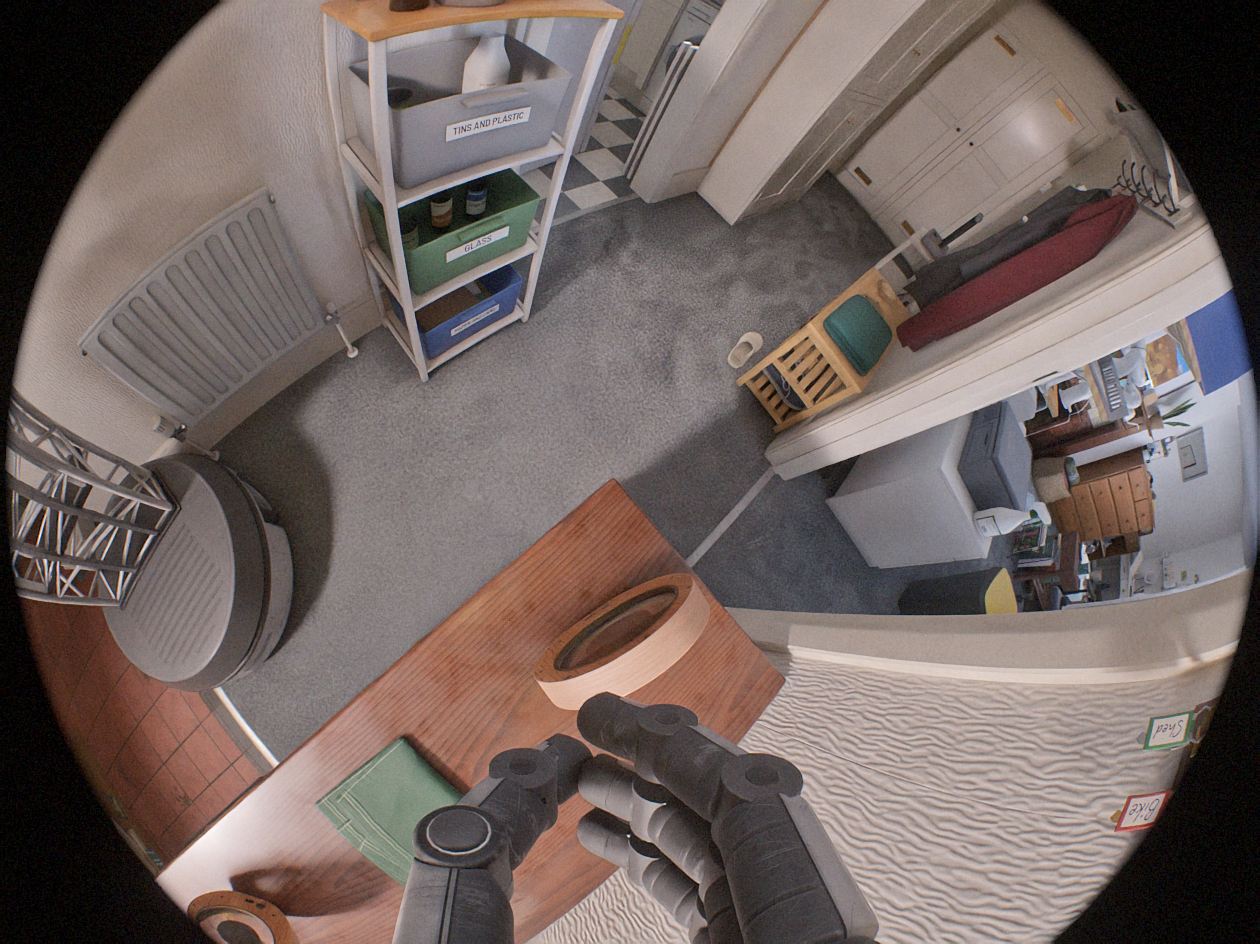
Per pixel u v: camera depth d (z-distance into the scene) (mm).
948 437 1205
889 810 217
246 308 634
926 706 275
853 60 926
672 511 1357
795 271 1959
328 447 1018
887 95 1267
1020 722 189
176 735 592
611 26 439
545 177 1540
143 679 586
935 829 175
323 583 931
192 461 643
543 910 281
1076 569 1777
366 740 282
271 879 182
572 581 390
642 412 1408
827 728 341
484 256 888
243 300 615
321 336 969
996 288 798
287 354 903
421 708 310
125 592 461
